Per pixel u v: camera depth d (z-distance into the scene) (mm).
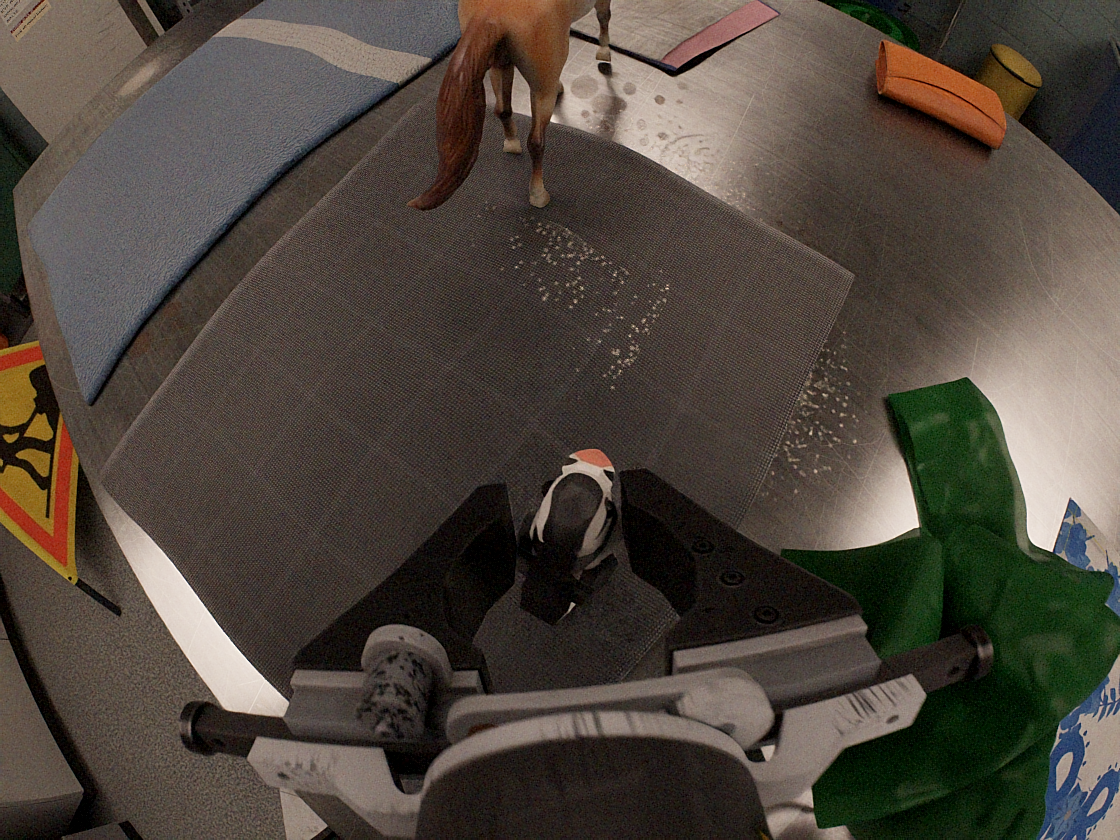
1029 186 269
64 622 1045
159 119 346
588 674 195
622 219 262
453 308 250
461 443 228
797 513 211
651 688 70
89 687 983
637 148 280
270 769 77
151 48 434
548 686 194
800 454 219
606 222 262
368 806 69
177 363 253
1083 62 933
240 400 243
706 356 234
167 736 948
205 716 85
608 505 143
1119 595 176
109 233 299
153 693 986
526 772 56
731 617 97
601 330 242
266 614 207
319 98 317
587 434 226
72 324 271
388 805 70
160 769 915
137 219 298
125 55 1110
